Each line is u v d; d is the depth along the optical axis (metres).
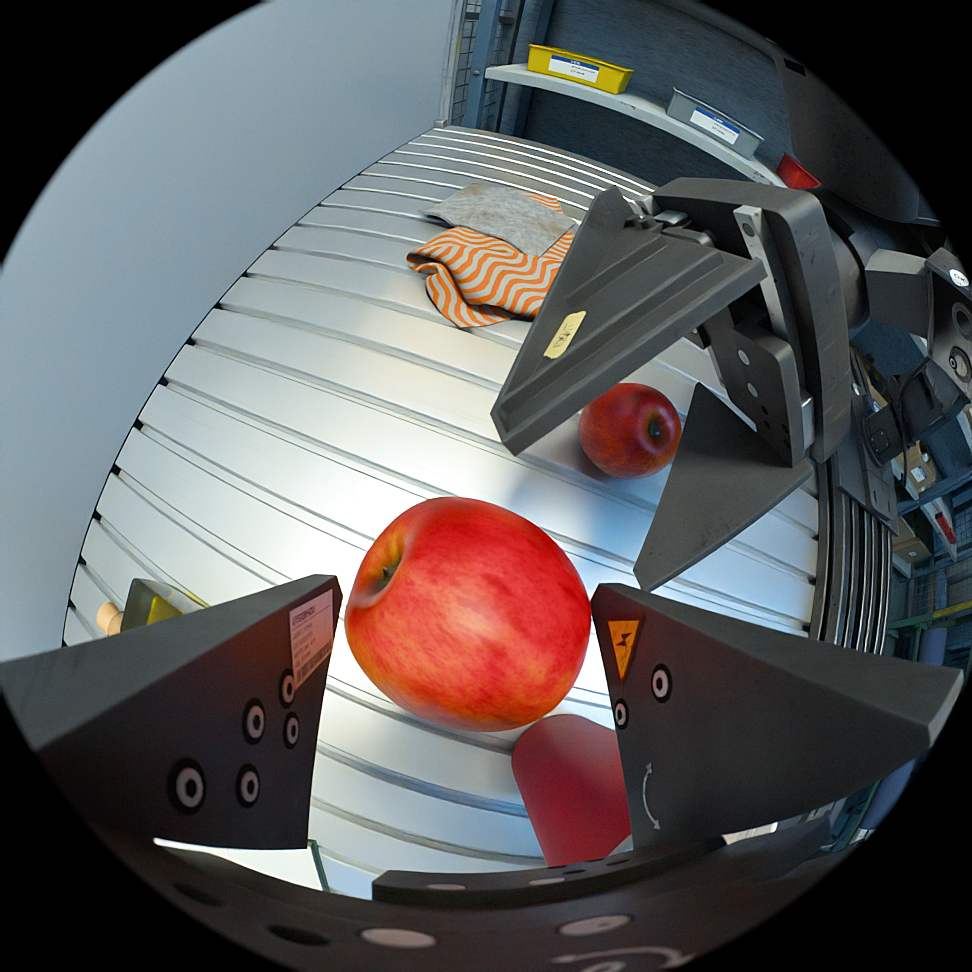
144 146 0.104
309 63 0.177
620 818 0.079
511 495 0.271
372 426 0.276
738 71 0.334
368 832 0.175
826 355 0.075
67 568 0.184
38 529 0.144
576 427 0.296
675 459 0.148
